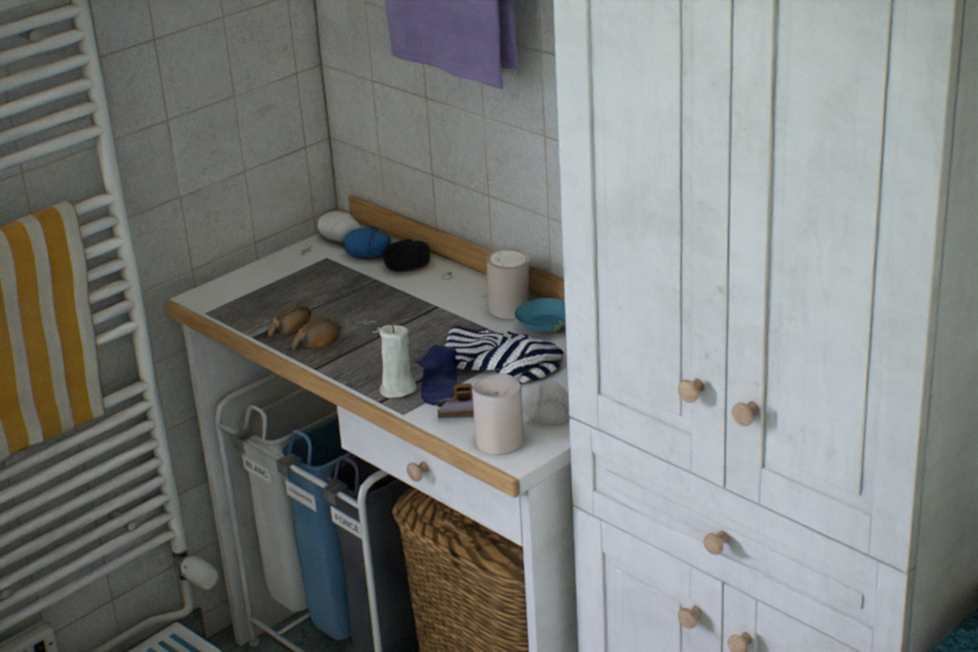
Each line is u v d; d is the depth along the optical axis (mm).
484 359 2735
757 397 2163
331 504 3101
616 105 2148
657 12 2035
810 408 2106
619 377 2353
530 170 2889
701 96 2032
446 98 2979
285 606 3361
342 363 2807
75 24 2725
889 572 2113
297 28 3143
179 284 3132
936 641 2224
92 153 2901
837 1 1837
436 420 2631
